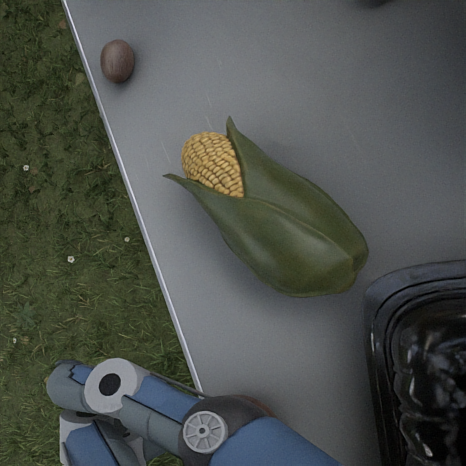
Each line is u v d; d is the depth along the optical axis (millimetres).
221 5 330
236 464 154
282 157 299
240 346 311
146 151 364
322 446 278
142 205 364
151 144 362
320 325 281
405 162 257
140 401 196
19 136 1559
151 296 1213
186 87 345
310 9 292
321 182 284
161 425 185
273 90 304
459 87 244
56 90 1460
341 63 280
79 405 222
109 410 202
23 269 1521
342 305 274
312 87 289
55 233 1437
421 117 254
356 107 274
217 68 330
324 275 233
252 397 295
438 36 250
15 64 1587
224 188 258
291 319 292
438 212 247
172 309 343
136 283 1244
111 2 392
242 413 172
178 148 347
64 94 1438
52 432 1411
